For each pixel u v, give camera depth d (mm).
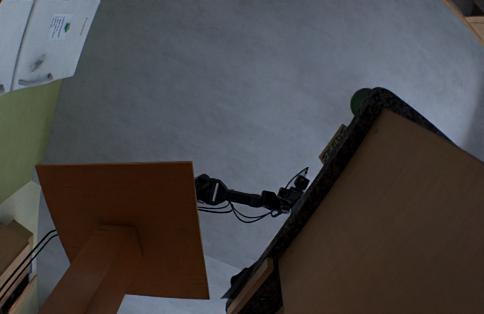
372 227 423
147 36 2058
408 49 2049
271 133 2346
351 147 584
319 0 1943
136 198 631
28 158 2132
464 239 246
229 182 2518
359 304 360
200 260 696
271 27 2033
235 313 726
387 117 518
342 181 584
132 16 1995
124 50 2096
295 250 637
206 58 2126
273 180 2506
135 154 2429
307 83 2188
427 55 2056
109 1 1940
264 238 2743
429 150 368
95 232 627
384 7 1932
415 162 390
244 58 2124
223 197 1042
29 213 2484
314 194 627
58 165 604
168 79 2187
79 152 2428
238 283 767
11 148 1800
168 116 2300
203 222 2681
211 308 3159
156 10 1982
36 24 805
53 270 3053
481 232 226
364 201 477
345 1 1935
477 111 2214
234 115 2293
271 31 2044
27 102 1796
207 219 2667
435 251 281
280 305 767
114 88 2211
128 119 2311
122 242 595
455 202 283
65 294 429
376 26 1996
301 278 550
